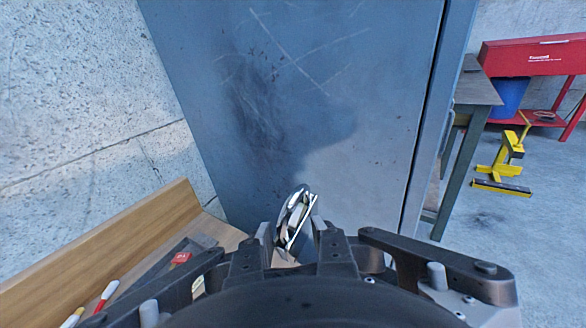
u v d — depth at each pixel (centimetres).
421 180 21.6
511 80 199.4
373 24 17.1
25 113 26.6
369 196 26.2
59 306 29.2
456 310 5.7
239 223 54.4
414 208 23.7
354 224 30.3
